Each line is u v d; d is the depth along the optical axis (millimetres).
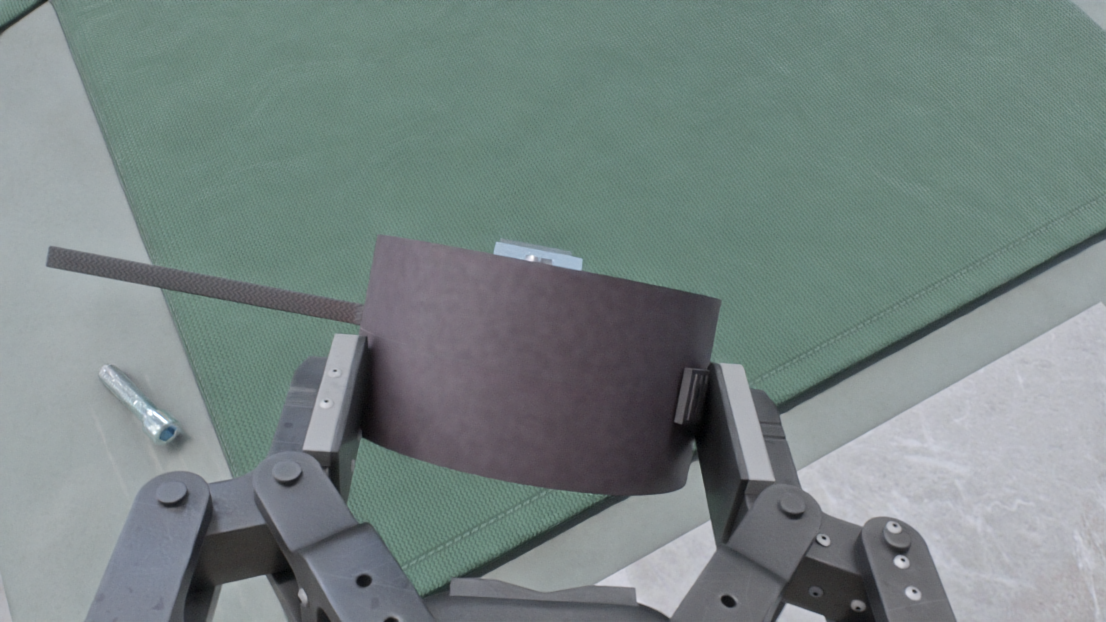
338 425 176
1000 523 399
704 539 398
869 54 520
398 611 138
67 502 413
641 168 486
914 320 440
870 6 537
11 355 448
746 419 190
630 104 507
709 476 200
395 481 410
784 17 534
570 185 482
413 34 534
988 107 501
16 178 497
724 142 493
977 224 466
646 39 528
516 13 540
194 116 509
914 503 404
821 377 427
